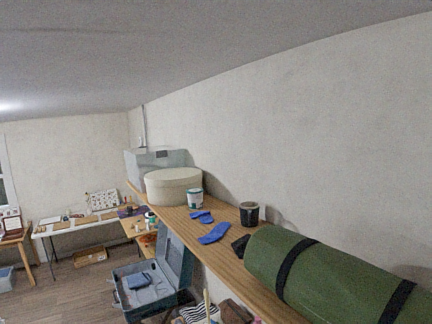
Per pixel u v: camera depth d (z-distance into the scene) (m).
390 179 0.626
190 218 1.233
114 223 3.936
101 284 2.905
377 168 0.656
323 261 0.494
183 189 1.433
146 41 0.699
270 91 0.989
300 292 0.491
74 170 3.487
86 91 1.478
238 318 1.307
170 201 1.426
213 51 0.863
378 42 0.581
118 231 3.991
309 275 0.487
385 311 0.353
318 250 0.534
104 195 3.699
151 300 1.948
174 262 2.255
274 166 1.045
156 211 1.357
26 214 3.187
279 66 0.920
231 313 1.352
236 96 1.200
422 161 0.542
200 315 1.774
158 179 1.411
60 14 0.444
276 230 0.652
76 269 3.230
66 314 2.337
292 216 0.994
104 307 2.488
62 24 0.494
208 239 0.983
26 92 1.211
